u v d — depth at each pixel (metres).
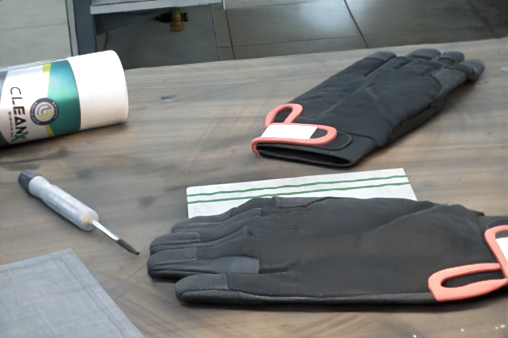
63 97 1.018
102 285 0.818
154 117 1.079
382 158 0.971
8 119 1.007
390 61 1.105
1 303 0.798
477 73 1.098
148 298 0.799
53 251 0.866
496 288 0.759
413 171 0.946
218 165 0.979
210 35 3.535
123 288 0.813
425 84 1.043
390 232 0.806
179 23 3.591
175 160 0.993
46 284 0.819
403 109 1.002
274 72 1.161
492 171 0.936
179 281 0.792
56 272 0.834
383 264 0.787
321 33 3.999
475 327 0.741
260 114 1.069
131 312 0.784
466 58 1.163
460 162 0.955
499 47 1.186
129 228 0.891
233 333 0.754
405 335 0.739
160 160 0.995
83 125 1.040
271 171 0.963
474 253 0.790
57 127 1.029
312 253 0.800
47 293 0.807
